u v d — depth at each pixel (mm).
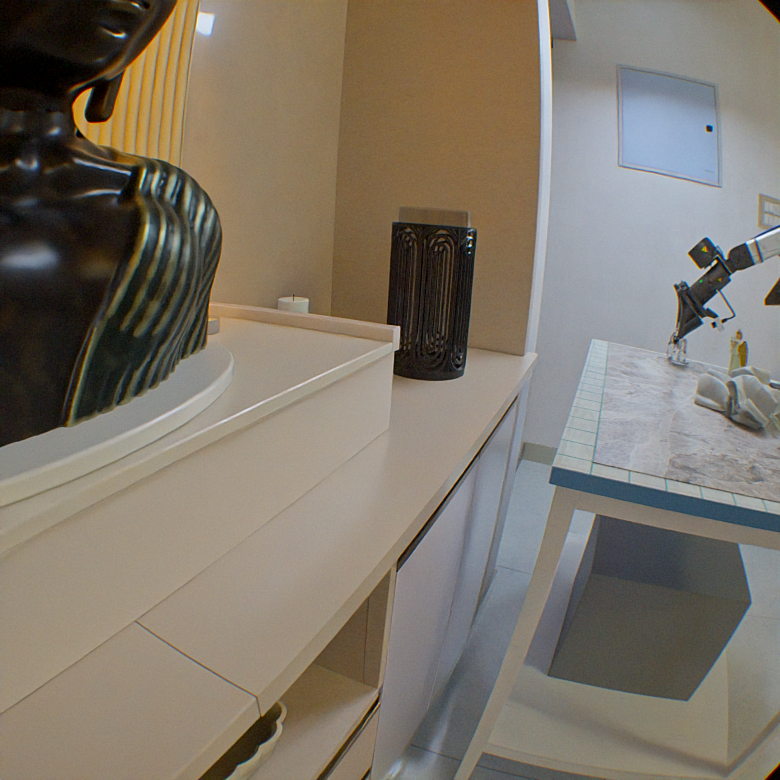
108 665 226
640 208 1847
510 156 834
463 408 656
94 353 261
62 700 192
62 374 248
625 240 1925
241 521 356
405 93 882
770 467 531
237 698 223
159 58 517
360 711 488
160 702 210
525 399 1226
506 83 788
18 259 206
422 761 894
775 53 1194
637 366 1011
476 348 974
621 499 520
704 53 1415
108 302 261
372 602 481
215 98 649
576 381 2212
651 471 532
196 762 181
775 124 1358
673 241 1816
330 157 968
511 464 1230
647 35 1525
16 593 185
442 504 577
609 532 911
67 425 253
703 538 860
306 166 904
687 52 1460
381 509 419
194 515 308
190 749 185
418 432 576
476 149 859
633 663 791
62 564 213
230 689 228
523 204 852
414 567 526
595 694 825
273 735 397
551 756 688
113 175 280
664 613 739
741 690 911
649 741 670
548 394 2295
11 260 202
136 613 267
